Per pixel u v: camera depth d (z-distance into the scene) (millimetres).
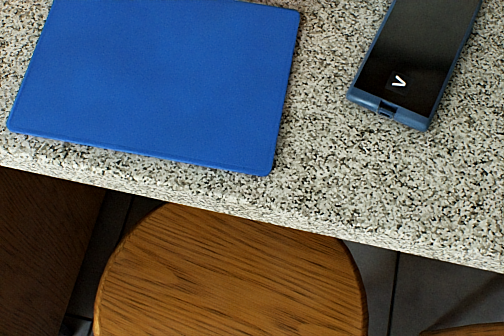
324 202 517
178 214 825
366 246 1458
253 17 587
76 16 585
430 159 534
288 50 572
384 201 518
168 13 587
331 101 556
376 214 513
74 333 1370
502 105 556
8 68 565
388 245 529
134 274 791
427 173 529
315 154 535
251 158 528
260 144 533
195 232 815
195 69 563
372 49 566
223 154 529
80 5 590
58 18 583
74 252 1268
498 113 553
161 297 780
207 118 543
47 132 535
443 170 530
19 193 959
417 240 509
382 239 520
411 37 572
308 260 802
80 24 581
